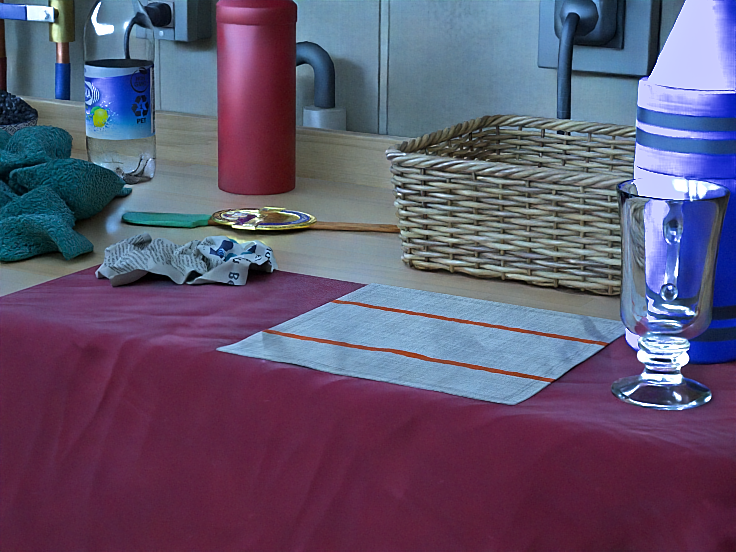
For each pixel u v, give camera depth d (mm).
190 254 1373
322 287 1328
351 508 1099
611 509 1007
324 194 1678
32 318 1222
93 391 1189
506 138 1549
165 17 1881
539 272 1334
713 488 967
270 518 1134
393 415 1068
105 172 1499
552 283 1334
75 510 1221
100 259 1410
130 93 1683
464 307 1272
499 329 1215
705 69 1102
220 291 1311
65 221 1421
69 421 1206
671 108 1107
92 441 1199
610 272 1300
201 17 1904
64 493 1223
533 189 1307
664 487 985
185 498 1167
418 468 1066
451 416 1049
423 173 1350
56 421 1213
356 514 1098
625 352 1169
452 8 1770
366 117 1850
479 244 1352
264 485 1130
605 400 1068
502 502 1038
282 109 1656
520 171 1306
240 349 1155
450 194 1344
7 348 1222
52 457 1222
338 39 1847
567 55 1613
